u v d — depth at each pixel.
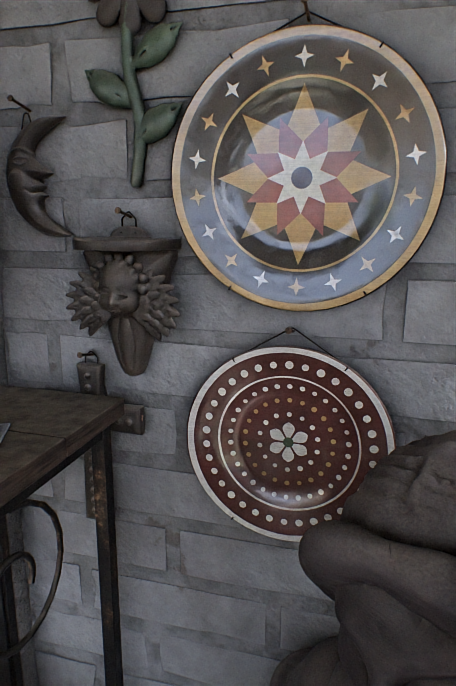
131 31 0.619
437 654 0.335
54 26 0.660
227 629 0.791
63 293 0.737
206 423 0.698
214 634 0.801
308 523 0.691
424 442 0.436
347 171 0.593
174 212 0.668
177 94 0.634
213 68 0.615
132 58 0.628
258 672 0.794
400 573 0.331
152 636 0.836
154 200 0.672
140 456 0.766
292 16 0.584
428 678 0.340
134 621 0.838
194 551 0.775
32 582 0.588
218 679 0.817
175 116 0.628
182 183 0.632
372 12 0.561
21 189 0.696
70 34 0.657
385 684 0.351
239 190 0.631
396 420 0.653
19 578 0.861
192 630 0.811
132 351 0.698
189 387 0.716
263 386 0.674
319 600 0.739
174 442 0.745
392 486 0.398
